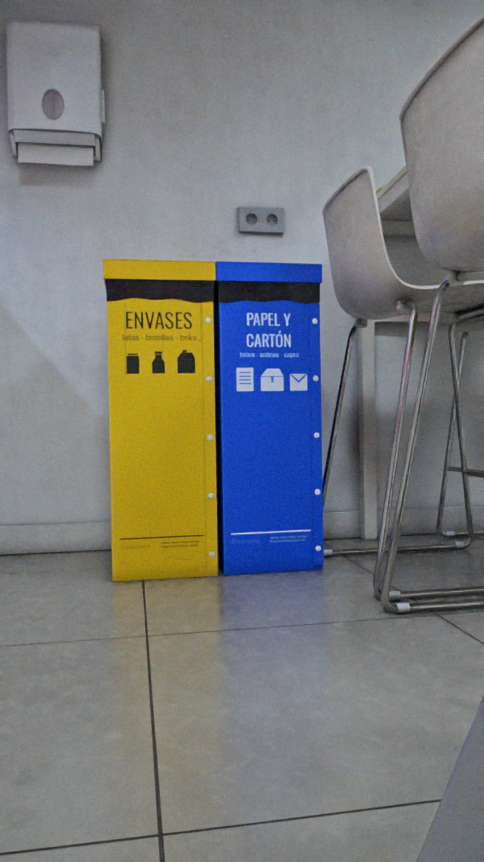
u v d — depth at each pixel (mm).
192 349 1665
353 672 1026
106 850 606
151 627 1269
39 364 2025
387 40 2203
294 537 1717
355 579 1623
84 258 2044
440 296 1290
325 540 2155
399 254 2220
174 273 1647
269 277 1689
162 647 1155
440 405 2253
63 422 2040
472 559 1826
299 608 1381
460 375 2124
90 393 2053
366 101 2193
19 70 1886
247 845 610
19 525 2021
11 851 606
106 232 2054
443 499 2145
